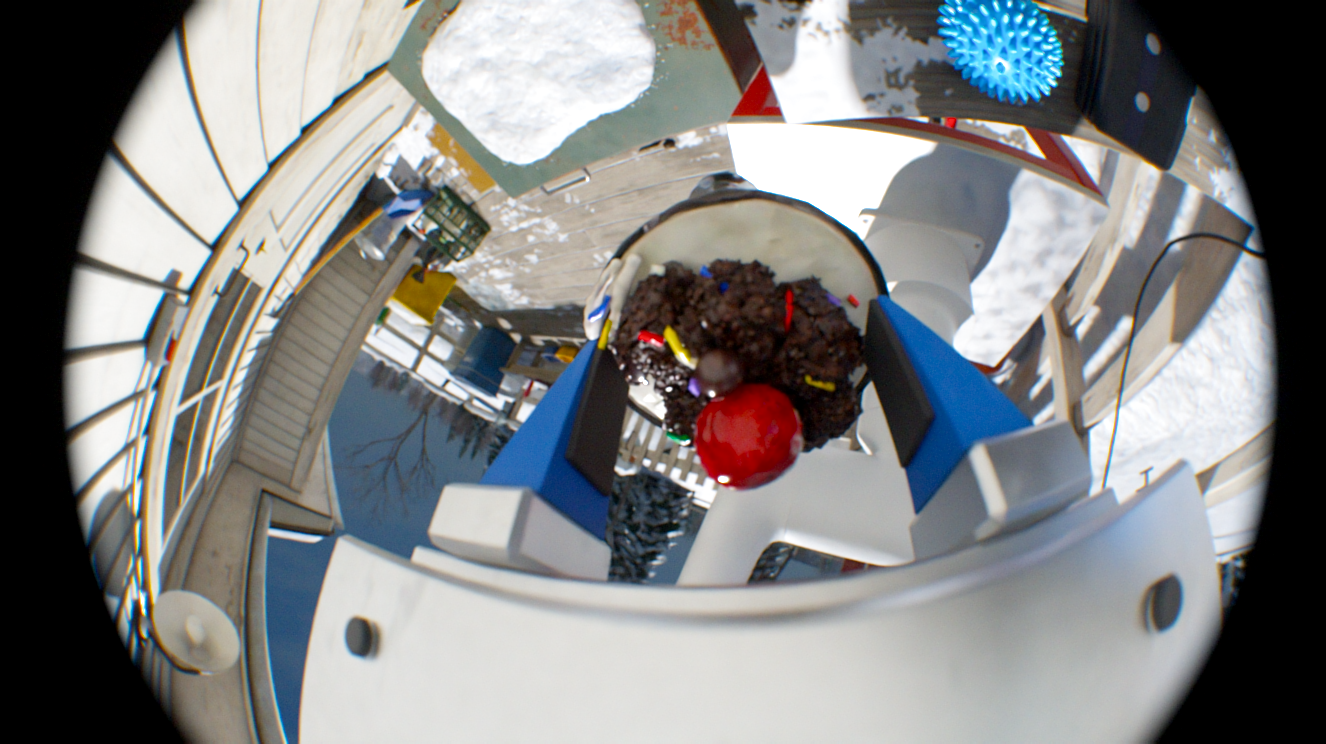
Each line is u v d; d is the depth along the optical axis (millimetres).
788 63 155
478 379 3610
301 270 1285
